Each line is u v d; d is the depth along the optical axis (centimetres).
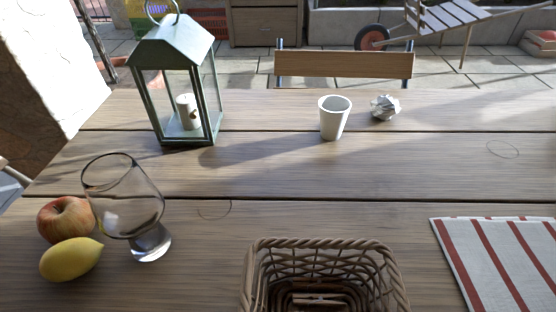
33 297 41.4
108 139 68.7
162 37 49.6
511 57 278.4
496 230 47.7
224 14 336.7
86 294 41.6
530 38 282.1
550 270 42.6
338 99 65.6
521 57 278.0
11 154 111.0
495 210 51.6
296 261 44.9
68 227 44.2
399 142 66.2
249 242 47.5
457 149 64.1
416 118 73.3
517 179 57.1
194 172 59.9
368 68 87.8
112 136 69.5
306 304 38.7
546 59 273.7
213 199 55.2
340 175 58.6
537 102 78.1
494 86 236.4
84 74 111.9
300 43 299.6
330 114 61.1
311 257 45.3
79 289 42.1
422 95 81.7
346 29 293.7
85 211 46.4
